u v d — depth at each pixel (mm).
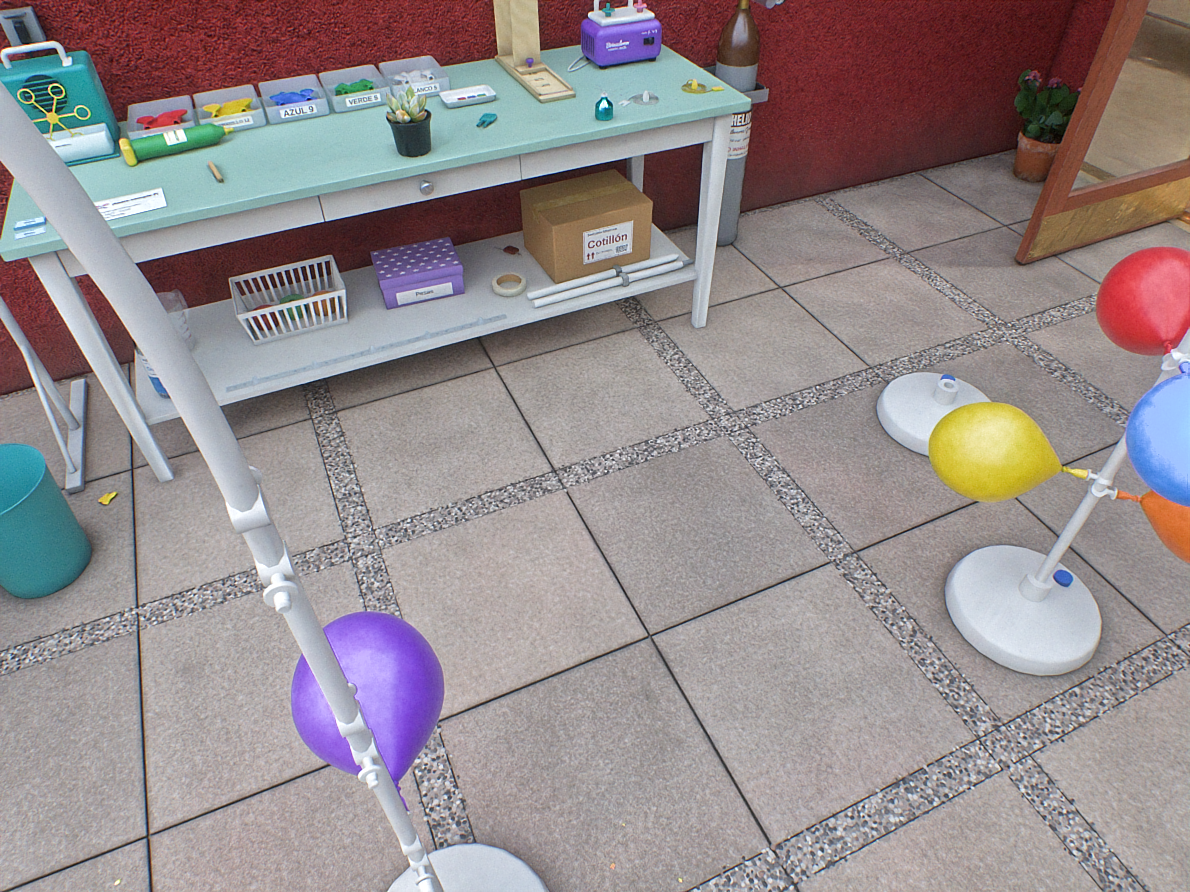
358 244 2585
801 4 2687
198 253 2386
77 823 1481
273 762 1569
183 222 1683
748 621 1798
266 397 2383
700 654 1738
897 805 1497
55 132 1842
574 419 2297
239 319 2149
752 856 1436
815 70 2884
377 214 2546
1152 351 1409
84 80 1804
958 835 1454
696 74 2224
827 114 3037
